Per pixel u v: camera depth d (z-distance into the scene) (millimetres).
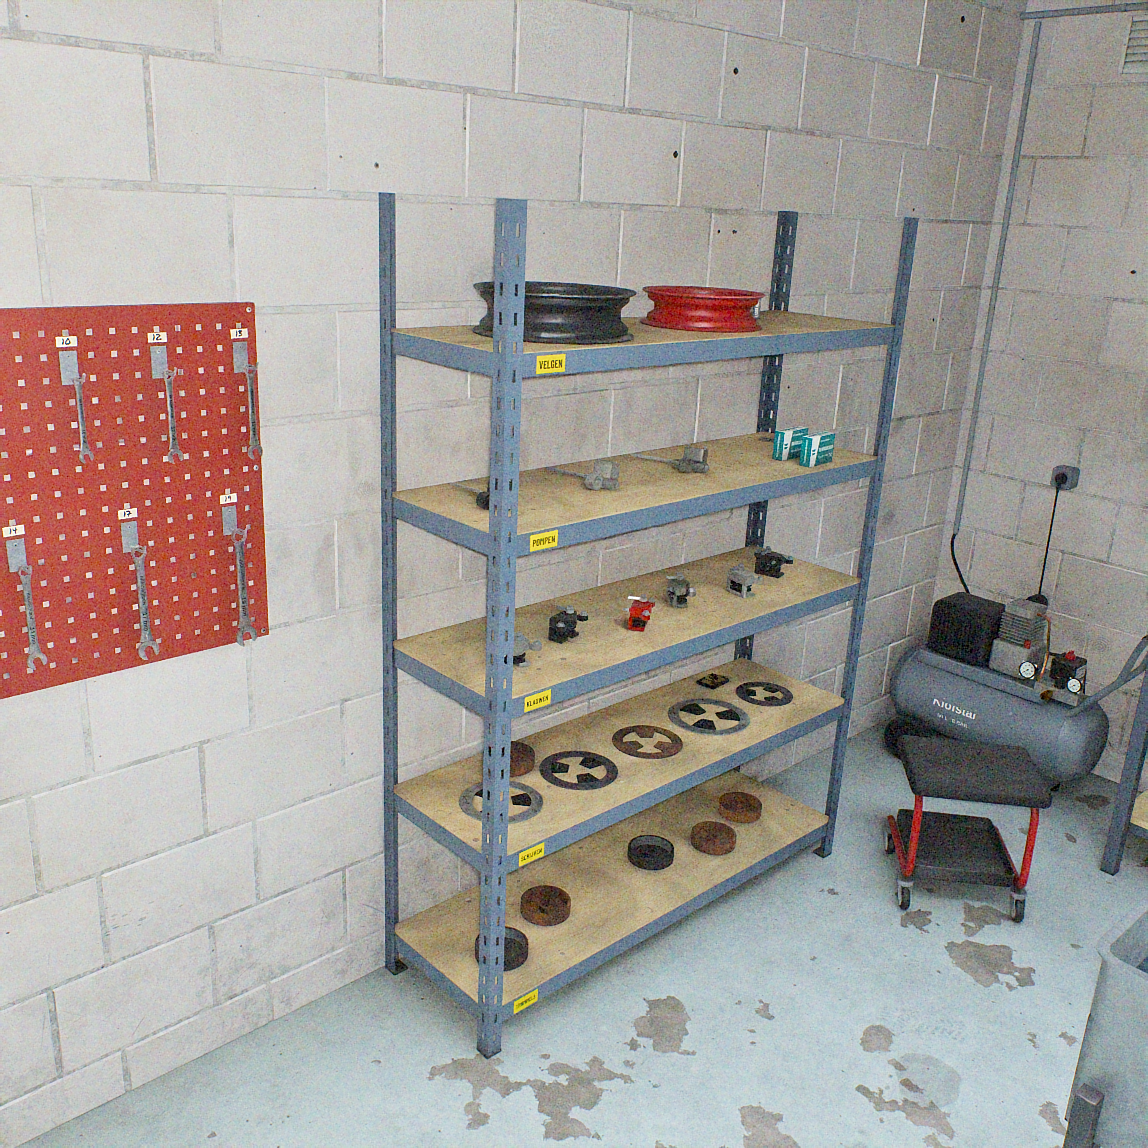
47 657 1944
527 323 2164
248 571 2168
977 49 3441
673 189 2707
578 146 2474
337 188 2107
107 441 1916
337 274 2154
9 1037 2109
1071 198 3569
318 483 2249
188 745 2211
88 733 2062
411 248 2251
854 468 2847
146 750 2145
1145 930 1777
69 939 2140
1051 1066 2520
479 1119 2300
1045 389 3743
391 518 2342
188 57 1866
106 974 2215
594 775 2672
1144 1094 1635
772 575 3017
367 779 2549
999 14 3466
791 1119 2338
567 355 2075
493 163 2332
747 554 3208
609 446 2797
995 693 3652
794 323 2742
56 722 2009
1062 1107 2405
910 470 3833
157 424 1967
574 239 2536
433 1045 2493
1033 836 2951
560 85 2396
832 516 3575
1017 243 3723
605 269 2625
